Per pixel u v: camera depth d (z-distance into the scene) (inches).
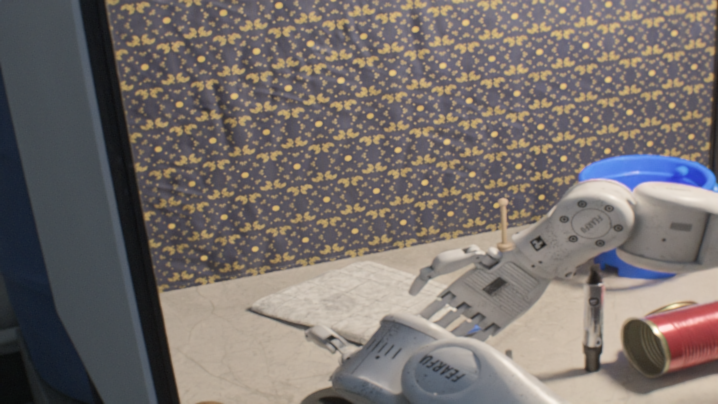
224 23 66.21
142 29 64.92
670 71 76.70
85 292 55.62
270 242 73.09
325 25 68.10
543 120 75.32
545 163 76.76
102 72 40.72
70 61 42.13
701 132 79.57
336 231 74.18
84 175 46.06
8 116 82.03
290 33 67.67
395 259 74.90
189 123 68.14
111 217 42.96
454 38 70.95
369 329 65.81
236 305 70.50
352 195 73.43
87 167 44.84
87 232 49.52
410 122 72.48
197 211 70.68
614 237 52.94
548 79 74.15
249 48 67.30
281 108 69.50
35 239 86.55
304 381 62.77
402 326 46.26
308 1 67.16
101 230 45.84
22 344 103.62
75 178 48.51
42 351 93.61
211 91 67.72
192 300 71.29
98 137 41.50
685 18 75.32
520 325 66.92
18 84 58.16
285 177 71.50
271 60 68.02
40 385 97.47
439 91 72.18
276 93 68.99
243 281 73.18
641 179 73.57
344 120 71.07
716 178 80.66
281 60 68.21
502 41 72.02
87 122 42.15
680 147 79.56
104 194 42.89
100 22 39.80
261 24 66.90
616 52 74.82
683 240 53.05
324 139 71.21
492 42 71.84
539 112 74.98
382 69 70.39
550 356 63.82
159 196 69.52
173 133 68.11
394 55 70.24
